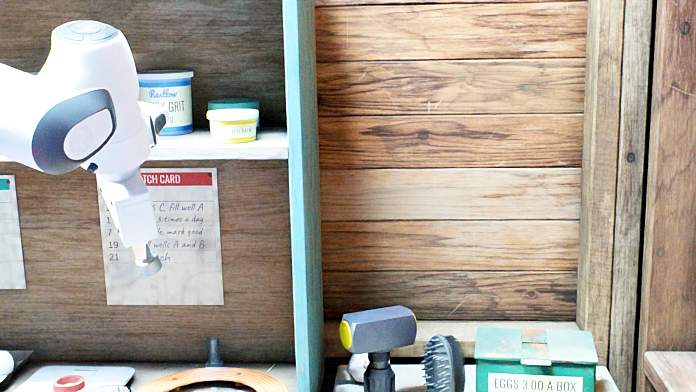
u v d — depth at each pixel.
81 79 0.959
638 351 1.559
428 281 1.664
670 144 1.442
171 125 1.420
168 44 1.488
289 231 1.549
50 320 1.612
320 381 1.533
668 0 1.392
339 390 1.480
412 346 1.600
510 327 1.644
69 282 1.593
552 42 1.556
